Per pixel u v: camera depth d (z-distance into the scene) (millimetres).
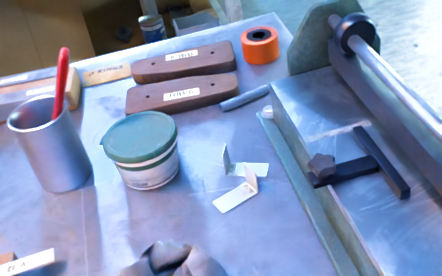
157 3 2673
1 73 2368
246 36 984
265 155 783
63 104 739
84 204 761
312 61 782
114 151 725
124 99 964
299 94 744
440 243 515
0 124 961
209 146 820
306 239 650
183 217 711
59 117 725
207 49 1012
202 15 2408
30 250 708
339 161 626
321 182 591
